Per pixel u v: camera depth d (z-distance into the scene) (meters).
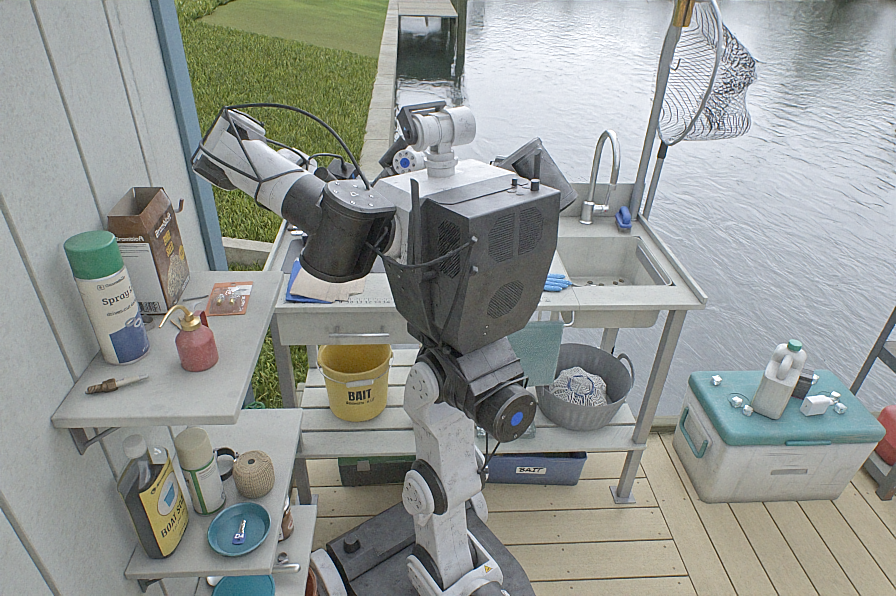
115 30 0.991
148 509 0.949
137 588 1.058
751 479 2.102
